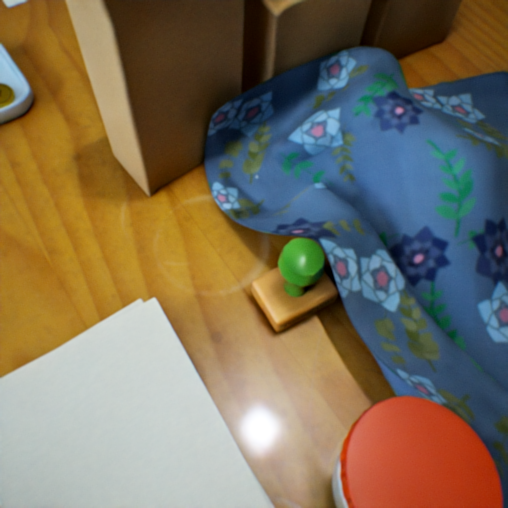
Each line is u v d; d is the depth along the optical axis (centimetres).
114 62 27.8
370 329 30.4
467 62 46.0
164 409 28.7
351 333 33.7
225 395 31.5
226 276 35.3
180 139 35.3
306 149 37.4
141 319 31.1
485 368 32.8
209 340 33.1
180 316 33.7
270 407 31.3
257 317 33.9
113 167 39.2
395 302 32.2
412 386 27.9
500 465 27.8
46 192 37.8
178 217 37.4
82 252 35.7
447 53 46.5
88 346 30.2
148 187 36.9
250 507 26.7
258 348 32.9
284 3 32.7
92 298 34.1
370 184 36.4
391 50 43.8
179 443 27.9
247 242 36.6
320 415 31.2
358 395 31.9
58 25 45.9
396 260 34.5
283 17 33.1
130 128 31.9
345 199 37.9
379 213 35.6
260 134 39.7
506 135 39.9
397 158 34.8
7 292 34.1
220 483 27.1
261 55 35.5
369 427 24.8
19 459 27.3
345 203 34.5
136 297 34.2
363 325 30.2
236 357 32.6
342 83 39.3
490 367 32.8
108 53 27.6
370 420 25.0
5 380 29.2
